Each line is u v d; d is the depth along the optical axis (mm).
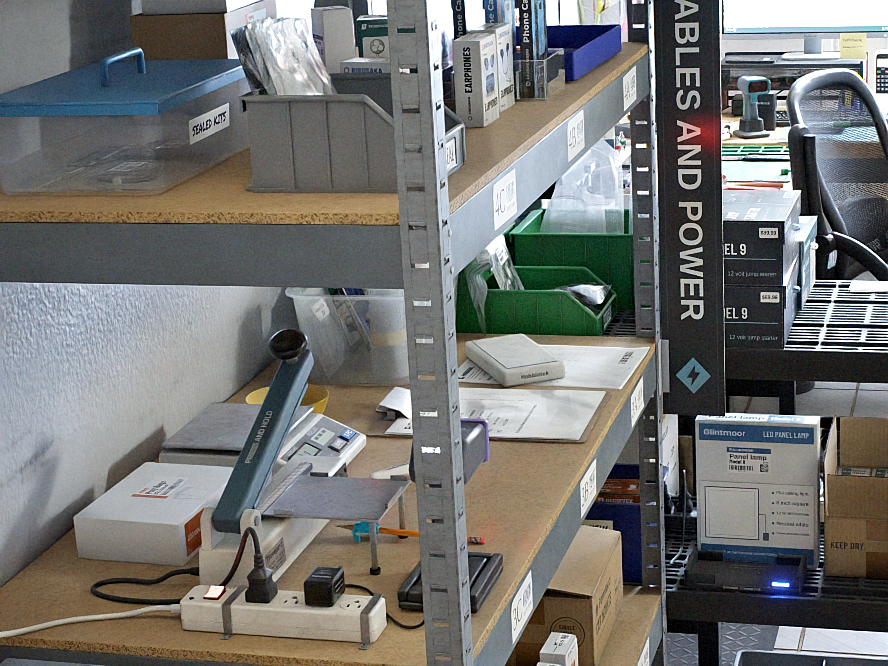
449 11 2552
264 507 2255
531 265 3386
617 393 2841
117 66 2230
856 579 3250
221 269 1916
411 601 2109
